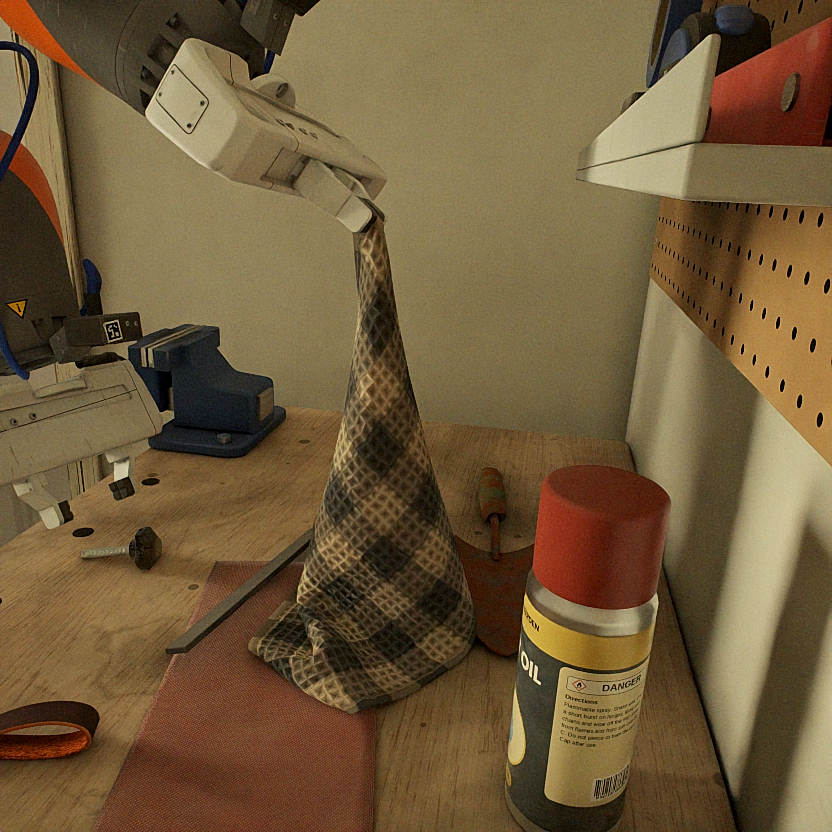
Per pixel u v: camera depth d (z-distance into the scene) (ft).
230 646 1.734
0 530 4.748
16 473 1.830
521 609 1.899
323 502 1.700
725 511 1.630
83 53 1.525
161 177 3.423
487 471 2.614
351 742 1.458
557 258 3.202
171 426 3.014
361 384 1.559
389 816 1.310
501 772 1.417
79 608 1.863
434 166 3.176
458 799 1.352
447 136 3.128
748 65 0.656
